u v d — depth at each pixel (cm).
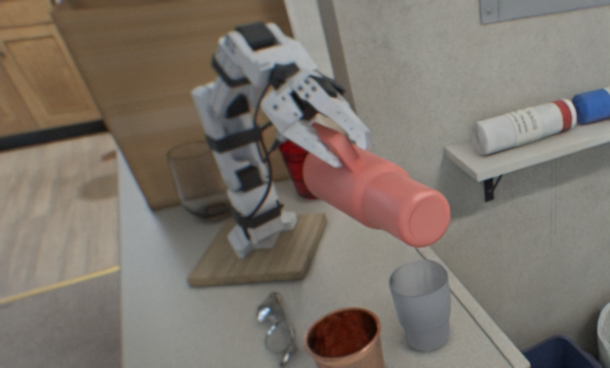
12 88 310.3
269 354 65.3
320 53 381.6
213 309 72.1
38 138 335.7
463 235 113.7
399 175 56.7
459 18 89.6
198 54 85.1
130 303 73.2
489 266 122.7
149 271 79.1
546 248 130.7
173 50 83.2
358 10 80.2
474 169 92.5
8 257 236.5
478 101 99.6
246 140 69.9
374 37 83.4
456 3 88.1
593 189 129.8
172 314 71.4
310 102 53.7
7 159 318.0
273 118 54.7
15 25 298.4
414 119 94.1
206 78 87.3
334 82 62.9
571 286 144.1
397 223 51.5
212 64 57.4
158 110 86.1
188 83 86.4
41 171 304.8
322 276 77.8
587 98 104.5
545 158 98.6
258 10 86.3
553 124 100.0
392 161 95.7
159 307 72.5
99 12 76.5
